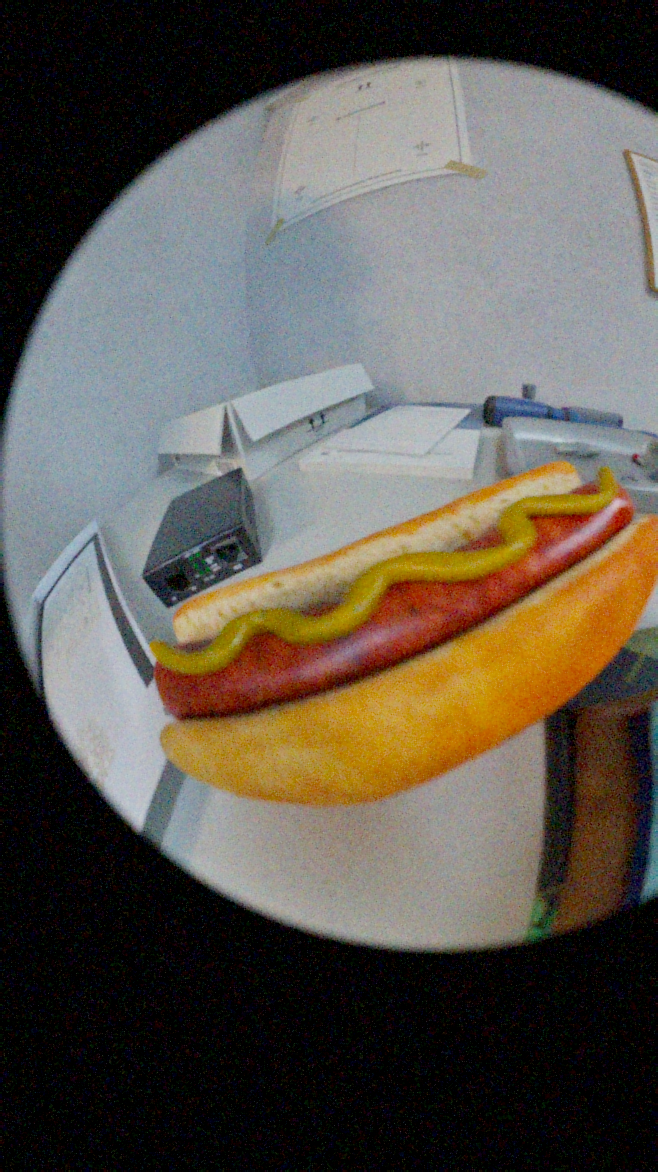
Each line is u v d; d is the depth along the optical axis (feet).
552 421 0.717
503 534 0.174
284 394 0.661
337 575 0.176
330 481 0.603
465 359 1.196
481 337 1.112
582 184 0.430
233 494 0.402
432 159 0.492
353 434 0.786
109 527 0.440
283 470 0.681
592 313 0.883
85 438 0.349
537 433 0.739
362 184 0.625
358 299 1.104
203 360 1.030
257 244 0.872
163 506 0.549
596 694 0.182
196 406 1.087
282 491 0.574
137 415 0.676
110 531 0.419
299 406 0.708
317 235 0.861
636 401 1.045
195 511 0.356
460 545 0.215
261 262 0.968
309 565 0.173
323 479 0.614
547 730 0.167
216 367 1.151
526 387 0.967
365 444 0.698
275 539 0.423
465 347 1.160
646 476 0.559
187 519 0.334
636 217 0.447
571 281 0.822
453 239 0.828
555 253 0.756
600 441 0.704
